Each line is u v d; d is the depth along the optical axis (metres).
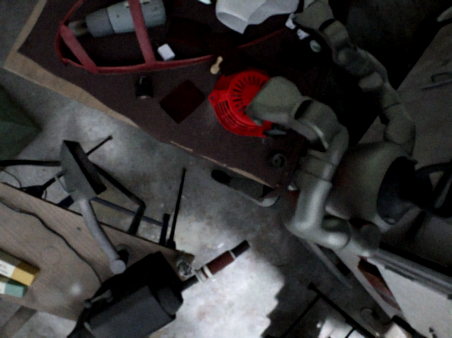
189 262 0.679
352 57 0.477
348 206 0.471
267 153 0.640
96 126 1.285
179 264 0.620
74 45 0.410
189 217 1.461
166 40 0.553
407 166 0.434
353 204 0.461
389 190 0.422
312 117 0.327
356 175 0.478
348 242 0.401
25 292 0.547
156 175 1.394
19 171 1.175
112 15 0.456
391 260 0.560
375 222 0.431
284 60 0.620
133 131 1.345
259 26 0.617
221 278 1.540
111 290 0.561
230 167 0.615
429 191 0.383
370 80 0.528
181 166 1.432
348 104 1.759
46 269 0.569
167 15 0.549
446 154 0.742
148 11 0.470
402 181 0.414
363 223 0.436
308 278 1.738
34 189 0.603
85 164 0.546
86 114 1.265
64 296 0.584
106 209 1.323
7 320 1.174
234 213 1.539
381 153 0.459
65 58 0.458
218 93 0.573
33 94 1.175
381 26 1.844
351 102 1.767
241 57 0.565
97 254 0.607
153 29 0.542
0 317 1.162
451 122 0.823
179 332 1.477
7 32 1.109
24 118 1.046
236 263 1.563
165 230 1.169
